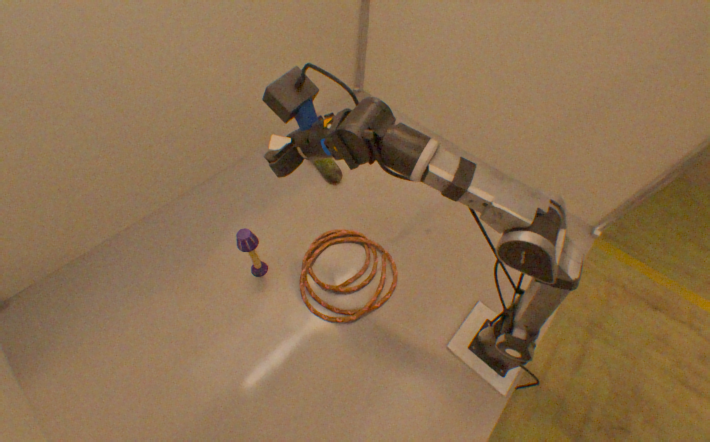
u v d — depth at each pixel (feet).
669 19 1.823
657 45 1.921
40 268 2.294
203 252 2.550
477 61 2.726
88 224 2.366
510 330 1.745
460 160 1.232
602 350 5.128
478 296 2.478
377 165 3.209
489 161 3.272
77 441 1.830
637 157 2.350
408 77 3.324
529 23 2.300
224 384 2.036
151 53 2.003
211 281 2.418
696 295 5.788
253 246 2.099
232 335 2.207
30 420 1.828
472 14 2.525
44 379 1.992
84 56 1.765
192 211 2.765
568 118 2.509
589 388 4.796
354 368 2.135
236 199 2.865
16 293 2.272
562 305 5.523
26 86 1.662
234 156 3.054
